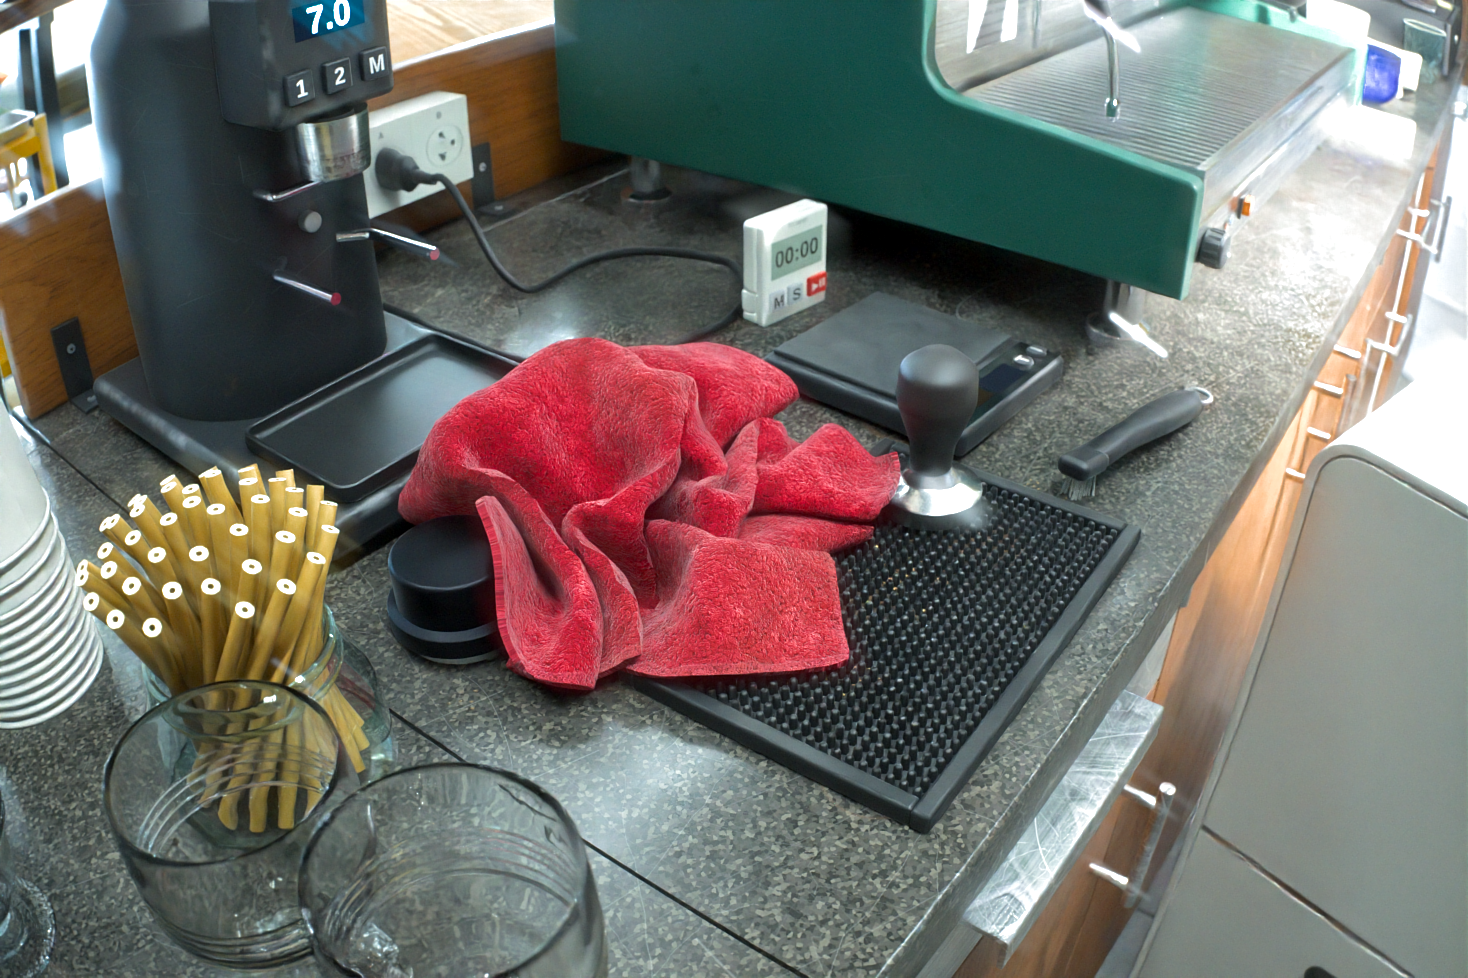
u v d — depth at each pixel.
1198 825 1.051
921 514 0.616
